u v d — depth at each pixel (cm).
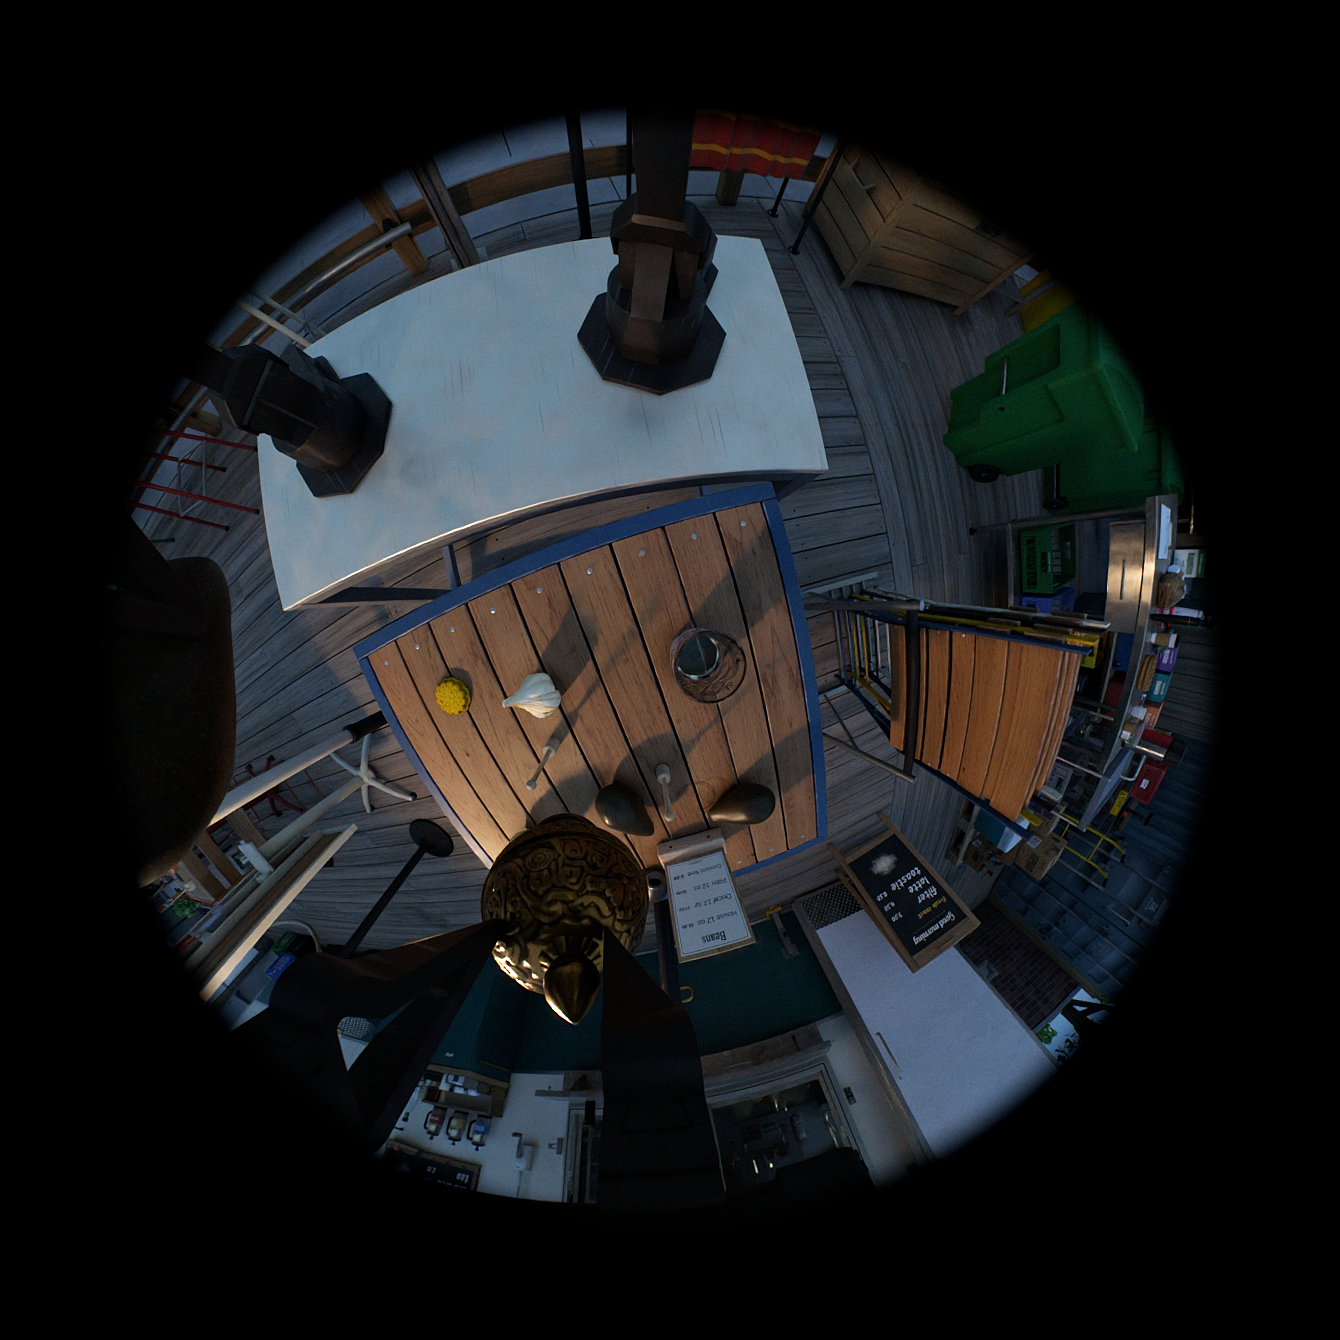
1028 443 64.5
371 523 29.8
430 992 5.3
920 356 83.5
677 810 44.5
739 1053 90.0
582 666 36.9
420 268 52.3
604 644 36.5
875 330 79.7
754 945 154.5
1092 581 134.4
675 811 44.5
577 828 13.5
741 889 157.7
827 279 71.2
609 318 23.0
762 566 35.8
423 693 35.5
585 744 39.8
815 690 41.2
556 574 33.6
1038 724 29.2
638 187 8.1
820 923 142.1
